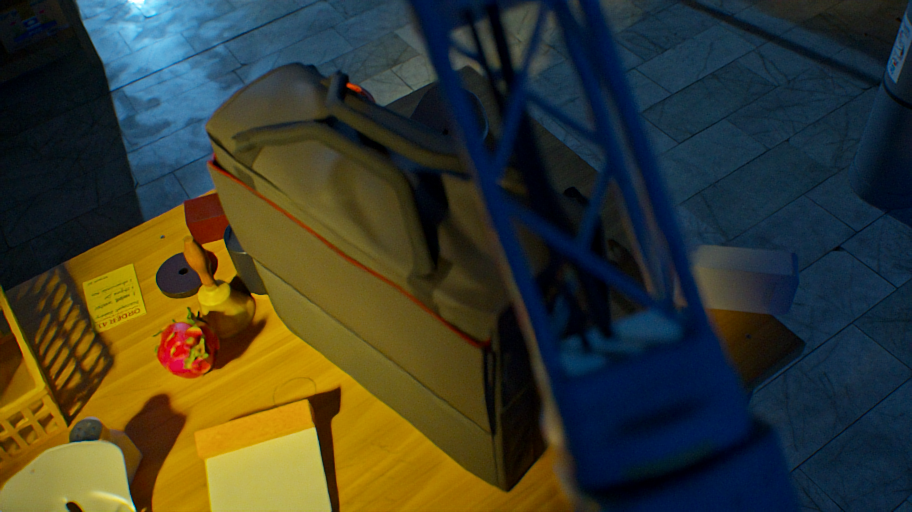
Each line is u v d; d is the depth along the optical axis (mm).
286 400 1043
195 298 1167
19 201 2545
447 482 950
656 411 393
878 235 2131
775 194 2257
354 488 956
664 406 393
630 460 390
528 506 922
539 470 948
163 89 2847
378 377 960
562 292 429
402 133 834
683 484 389
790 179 2288
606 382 394
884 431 1784
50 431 1035
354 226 766
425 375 838
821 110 2455
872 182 2161
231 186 895
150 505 968
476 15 449
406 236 745
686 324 396
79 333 1147
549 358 397
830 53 2622
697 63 2654
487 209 396
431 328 756
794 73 2576
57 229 2447
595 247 807
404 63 2810
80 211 2488
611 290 1104
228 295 1099
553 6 465
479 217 751
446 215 756
